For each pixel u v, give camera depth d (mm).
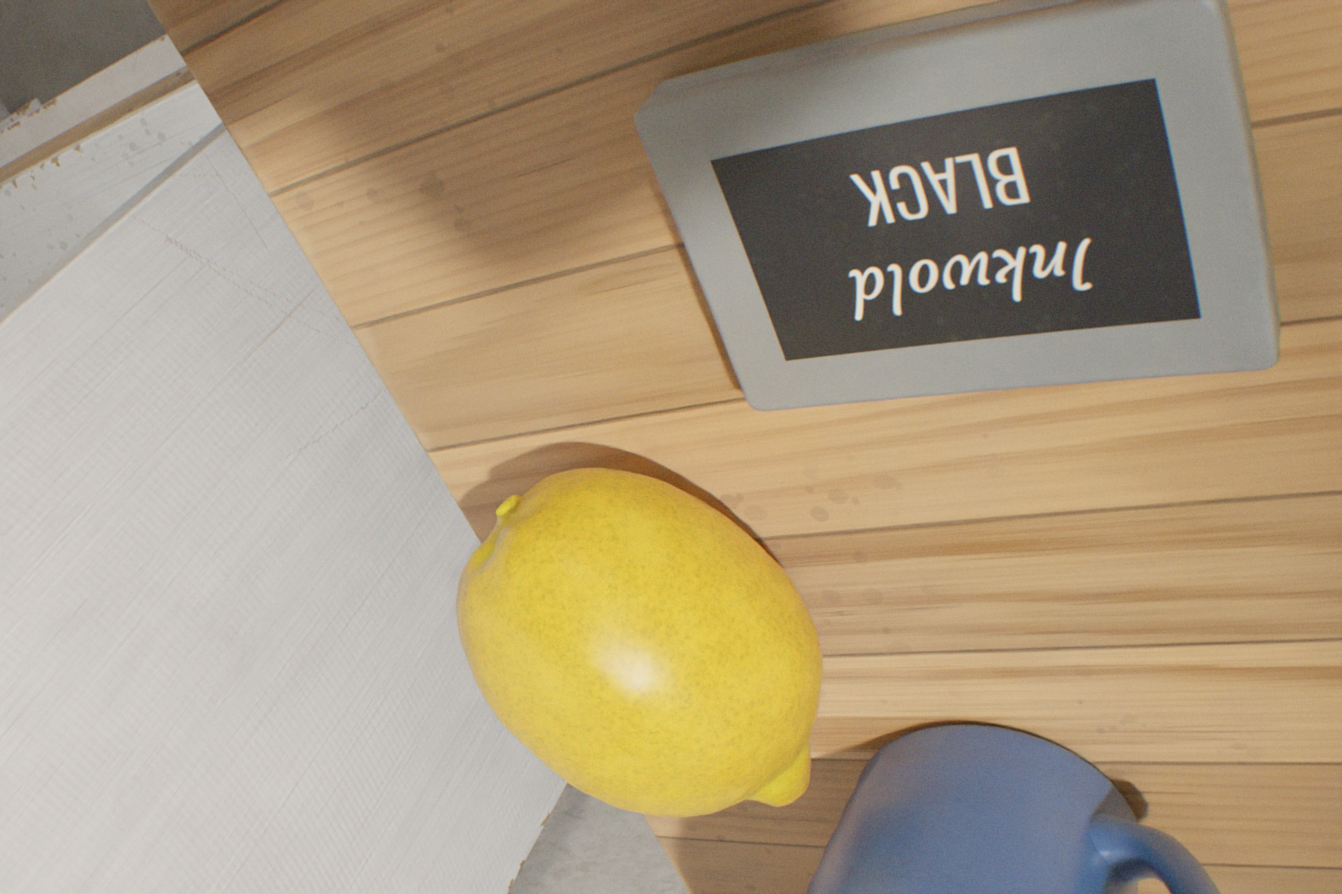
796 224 236
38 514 383
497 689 297
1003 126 202
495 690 298
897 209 223
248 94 296
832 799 376
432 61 267
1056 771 308
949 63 200
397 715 494
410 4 259
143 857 407
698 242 249
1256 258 194
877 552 303
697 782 288
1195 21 174
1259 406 228
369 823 481
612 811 577
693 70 241
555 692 284
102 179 717
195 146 448
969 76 200
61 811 386
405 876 494
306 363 466
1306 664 261
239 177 445
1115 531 265
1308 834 292
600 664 276
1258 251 193
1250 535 248
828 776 370
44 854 381
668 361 295
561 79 256
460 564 524
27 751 378
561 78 256
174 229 424
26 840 376
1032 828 296
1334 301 206
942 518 287
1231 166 186
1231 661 271
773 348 258
